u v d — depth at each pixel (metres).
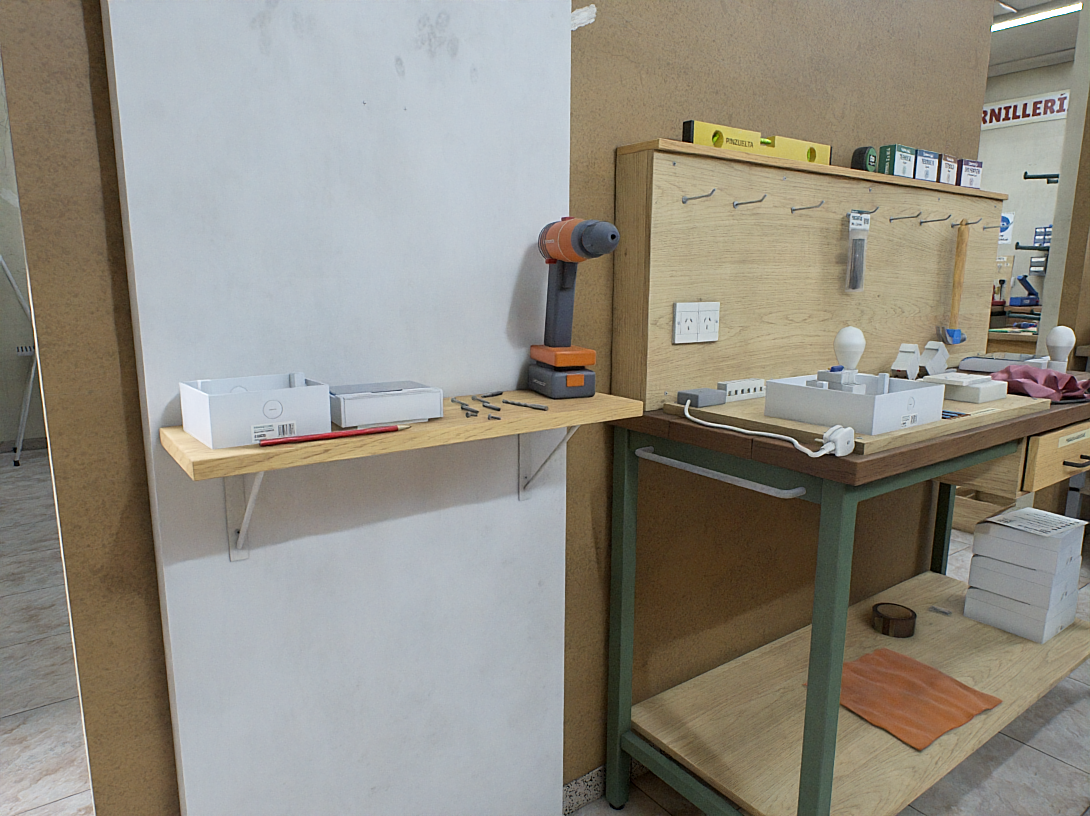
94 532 0.922
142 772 1.001
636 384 1.341
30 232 0.838
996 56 5.455
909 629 1.848
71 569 0.914
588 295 1.336
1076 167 2.690
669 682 1.645
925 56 1.870
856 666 1.705
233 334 0.919
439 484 1.130
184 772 0.966
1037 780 1.621
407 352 1.064
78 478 0.903
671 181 1.280
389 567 1.100
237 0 0.864
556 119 1.154
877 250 1.697
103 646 0.949
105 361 0.901
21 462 4.302
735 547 1.713
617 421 1.365
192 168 0.863
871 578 2.118
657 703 1.560
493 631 1.236
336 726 1.088
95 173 0.866
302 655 1.039
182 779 0.980
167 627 0.941
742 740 1.437
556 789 1.384
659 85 1.360
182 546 0.921
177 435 0.839
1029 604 1.840
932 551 2.270
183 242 0.870
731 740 1.437
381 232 1.013
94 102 0.855
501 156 1.106
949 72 1.950
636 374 1.338
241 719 1.001
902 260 1.768
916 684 1.625
